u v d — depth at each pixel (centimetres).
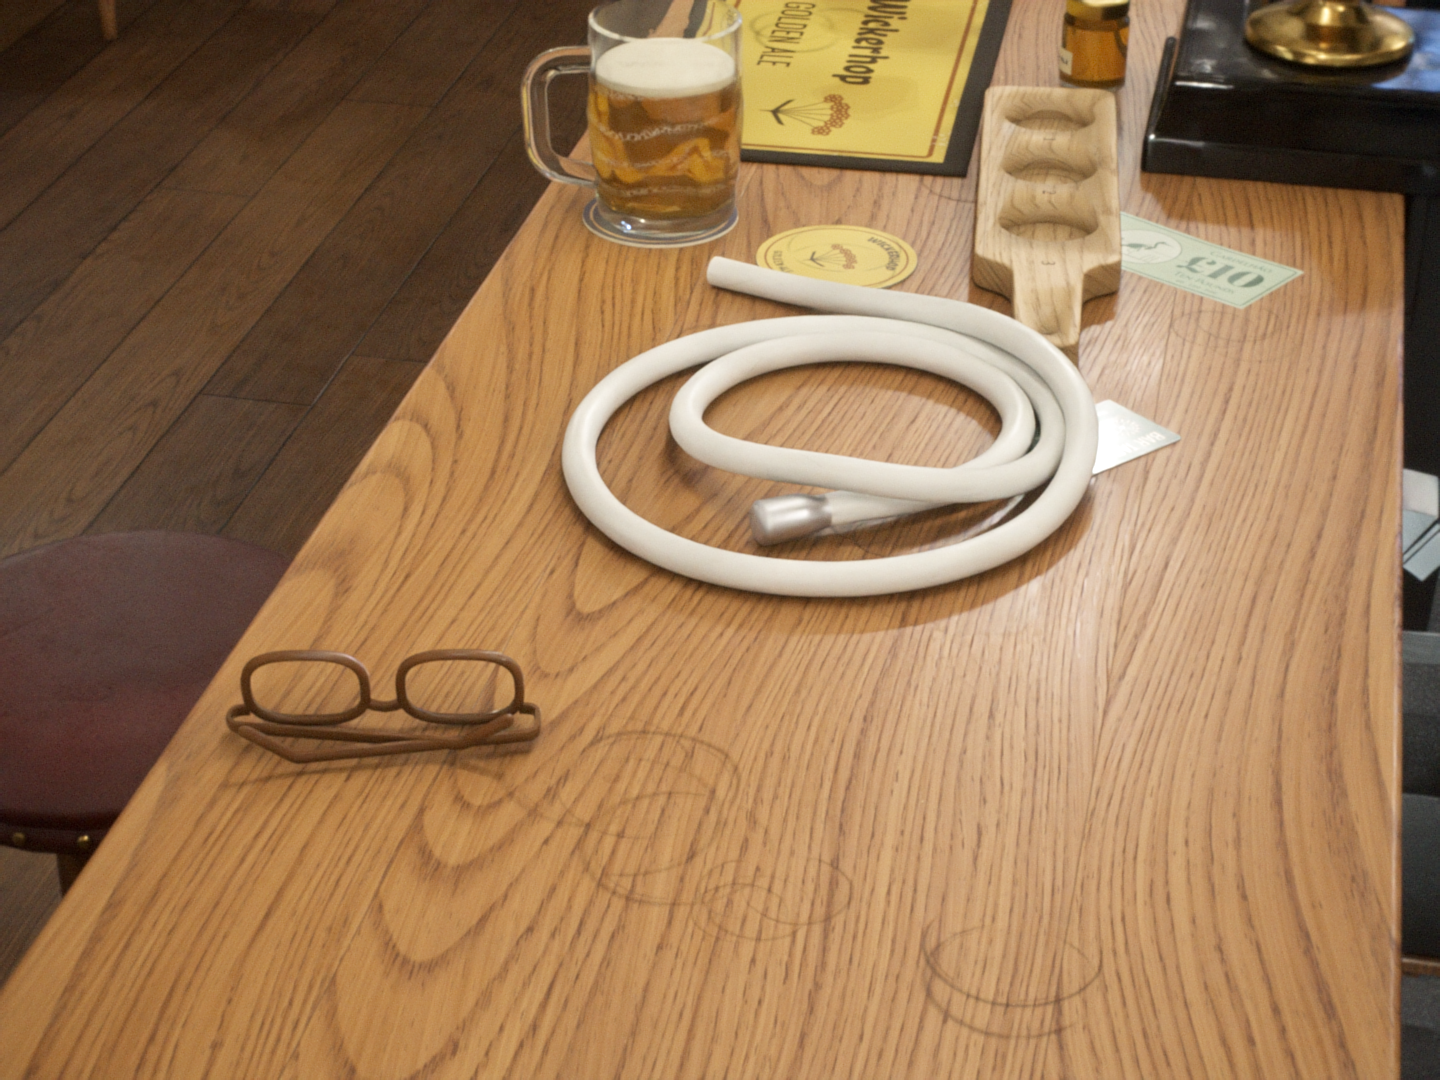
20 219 431.2
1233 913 109.3
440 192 441.2
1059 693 122.8
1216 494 138.4
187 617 186.6
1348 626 127.7
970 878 111.2
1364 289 159.2
